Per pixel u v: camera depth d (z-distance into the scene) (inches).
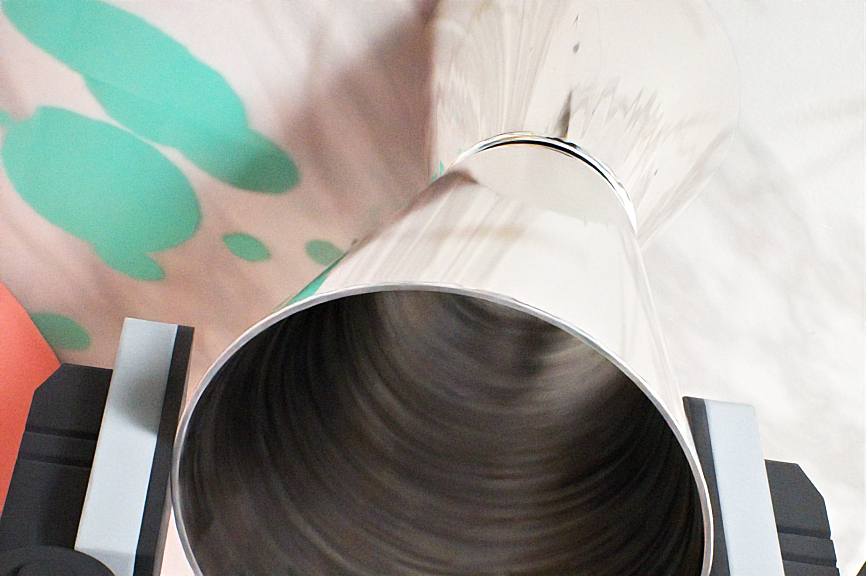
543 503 9.15
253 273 11.80
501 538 9.07
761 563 8.05
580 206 8.80
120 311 12.05
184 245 11.78
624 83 9.92
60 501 7.89
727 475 8.44
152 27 11.14
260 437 8.60
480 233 8.07
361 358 9.27
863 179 10.96
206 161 11.48
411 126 11.21
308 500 8.82
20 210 11.83
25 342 11.82
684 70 10.26
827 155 10.93
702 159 10.44
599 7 10.18
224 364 7.79
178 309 11.99
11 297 11.90
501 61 9.97
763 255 11.26
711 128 10.47
